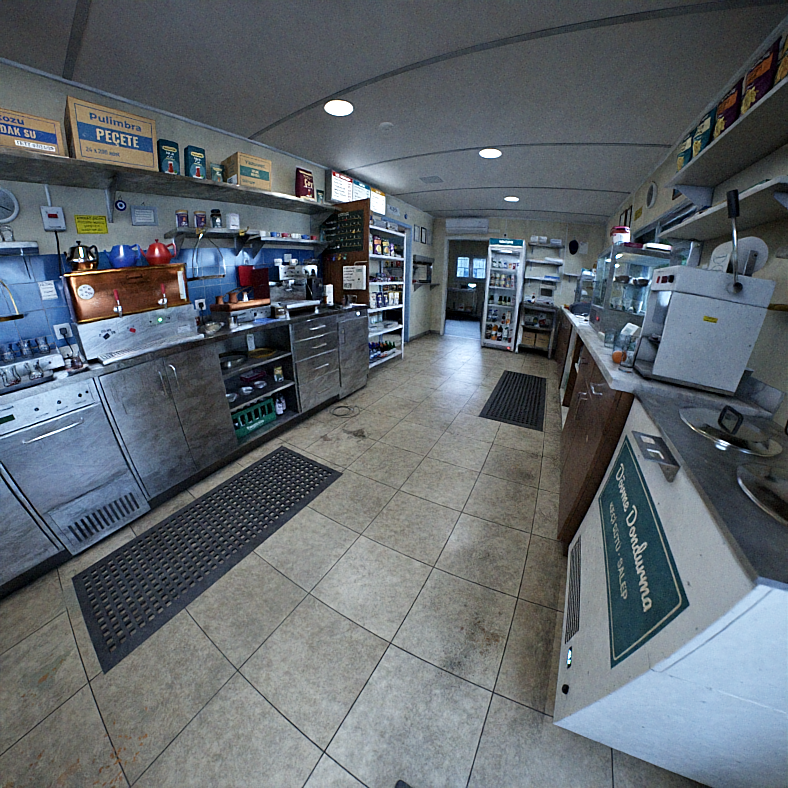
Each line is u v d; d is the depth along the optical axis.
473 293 8.411
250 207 1.983
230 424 1.692
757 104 0.443
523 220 4.370
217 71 0.969
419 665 0.765
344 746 0.535
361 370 2.949
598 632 0.538
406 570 1.150
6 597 0.677
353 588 1.055
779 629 0.199
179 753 0.455
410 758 0.513
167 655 0.682
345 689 0.683
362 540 1.304
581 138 1.547
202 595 0.923
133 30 0.644
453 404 2.787
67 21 0.530
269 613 0.907
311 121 1.595
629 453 0.750
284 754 0.501
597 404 1.088
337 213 2.590
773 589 0.197
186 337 1.351
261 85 1.137
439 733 0.570
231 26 0.735
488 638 0.844
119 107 0.988
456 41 0.881
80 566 0.894
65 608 0.718
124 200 1.196
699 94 0.851
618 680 0.378
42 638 0.603
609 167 1.880
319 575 1.102
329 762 0.496
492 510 1.491
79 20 0.539
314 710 0.616
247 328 1.659
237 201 1.811
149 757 0.431
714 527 0.308
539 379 3.508
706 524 0.328
